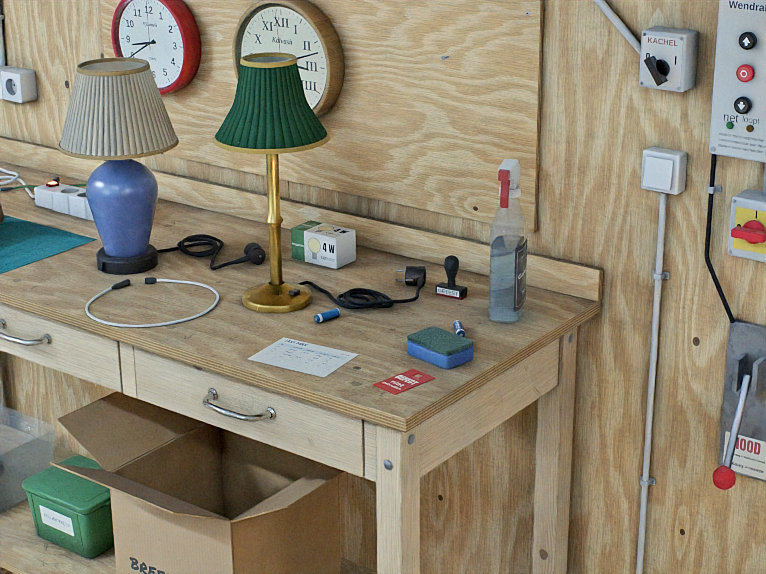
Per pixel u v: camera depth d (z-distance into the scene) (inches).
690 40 90.21
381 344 93.77
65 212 120.75
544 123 99.96
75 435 111.35
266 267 107.84
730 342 95.62
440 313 98.82
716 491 100.17
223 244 111.00
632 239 98.41
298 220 115.43
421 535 118.48
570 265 101.07
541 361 98.79
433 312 99.00
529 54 98.48
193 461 117.58
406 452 86.38
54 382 142.70
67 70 128.17
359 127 109.31
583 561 109.06
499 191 95.27
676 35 89.99
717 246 94.68
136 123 101.76
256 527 105.49
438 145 105.34
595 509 106.96
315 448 90.60
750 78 85.96
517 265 95.52
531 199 101.82
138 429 114.47
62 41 127.46
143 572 110.83
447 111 103.98
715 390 97.90
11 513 127.16
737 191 92.68
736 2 85.51
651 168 94.21
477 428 93.45
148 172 105.85
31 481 121.61
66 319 99.76
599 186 98.77
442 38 102.40
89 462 124.81
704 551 102.20
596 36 95.57
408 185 108.09
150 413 116.29
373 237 111.21
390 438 86.14
